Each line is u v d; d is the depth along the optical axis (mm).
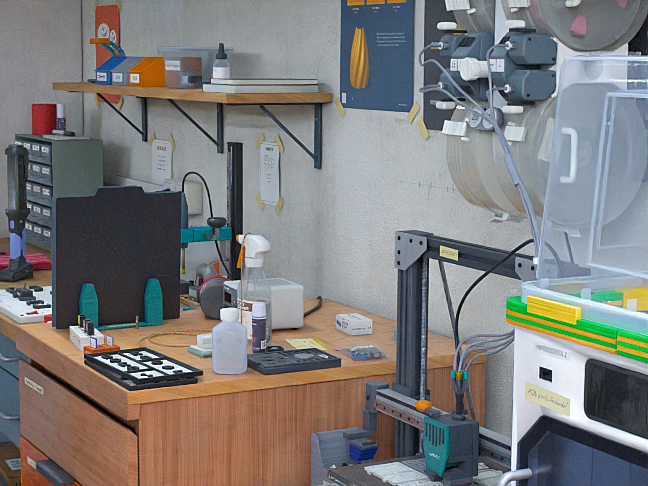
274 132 3314
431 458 2045
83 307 2674
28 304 3143
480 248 2085
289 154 3253
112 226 2694
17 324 3008
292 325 2706
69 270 2668
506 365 2542
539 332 1509
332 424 2405
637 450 1383
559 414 1487
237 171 3054
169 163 3889
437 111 2688
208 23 3612
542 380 1510
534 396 1524
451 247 2138
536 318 1501
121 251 2712
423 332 2248
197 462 2289
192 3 3695
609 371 1412
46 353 2570
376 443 2454
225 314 2332
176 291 2785
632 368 1380
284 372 2344
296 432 2372
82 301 2672
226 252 3072
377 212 2915
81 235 2667
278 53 3271
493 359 2577
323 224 3126
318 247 3154
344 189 3033
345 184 3027
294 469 2380
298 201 3227
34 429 2679
